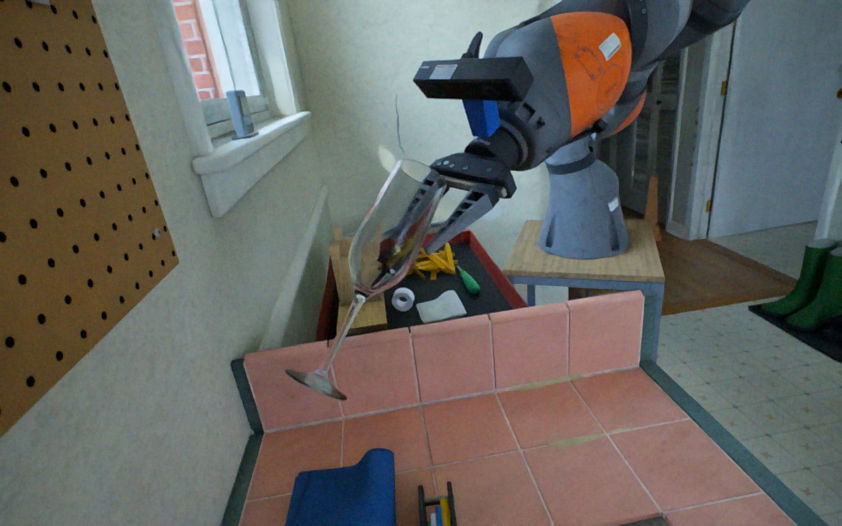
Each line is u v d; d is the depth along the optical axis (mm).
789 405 1738
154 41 516
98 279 317
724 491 466
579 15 492
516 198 2087
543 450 542
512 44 510
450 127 1935
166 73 535
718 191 3145
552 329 626
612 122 1052
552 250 1186
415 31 1785
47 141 287
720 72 2878
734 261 2921
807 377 1867
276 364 591
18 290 247
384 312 1023
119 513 336
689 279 2766
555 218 1182
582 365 655
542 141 464
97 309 311
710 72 2882
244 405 618
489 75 395
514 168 513
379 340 599
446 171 478
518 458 535
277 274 920
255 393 603
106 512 322
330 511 488
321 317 993
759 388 1840
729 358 2035
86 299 301
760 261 2879
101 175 339
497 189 433
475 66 411
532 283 1127
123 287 345
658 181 3636
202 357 516
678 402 589
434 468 536
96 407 328
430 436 584
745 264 2856
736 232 3290
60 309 276
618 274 1041
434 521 443
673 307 2476
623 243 1153
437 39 1805
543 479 504
